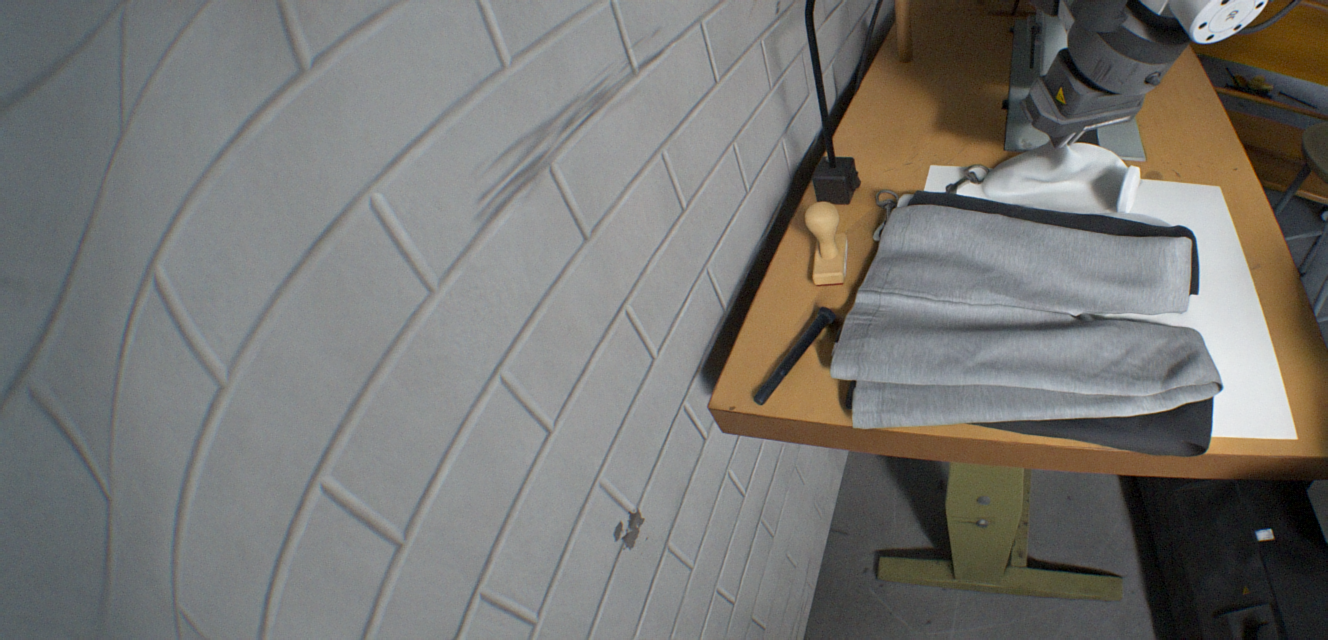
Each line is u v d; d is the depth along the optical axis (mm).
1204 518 952
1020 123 771
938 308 530
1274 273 567
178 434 94
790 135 822
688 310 584
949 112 803
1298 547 914
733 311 691
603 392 448
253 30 123
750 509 764
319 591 174
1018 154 724
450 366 289
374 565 218
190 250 108
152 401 74
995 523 807
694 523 608
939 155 727
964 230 571
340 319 209
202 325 119
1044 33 658
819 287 573
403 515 245
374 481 227
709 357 636
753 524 775
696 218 585
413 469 257
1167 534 987
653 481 526
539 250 364
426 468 267
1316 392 463
